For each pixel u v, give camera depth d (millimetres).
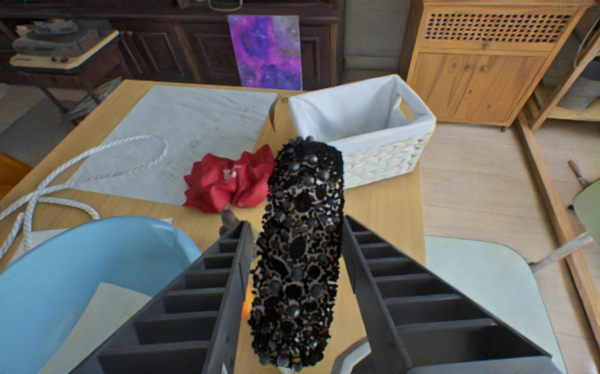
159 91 851
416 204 543
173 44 1810
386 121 619
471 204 1382
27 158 1816
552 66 1704
